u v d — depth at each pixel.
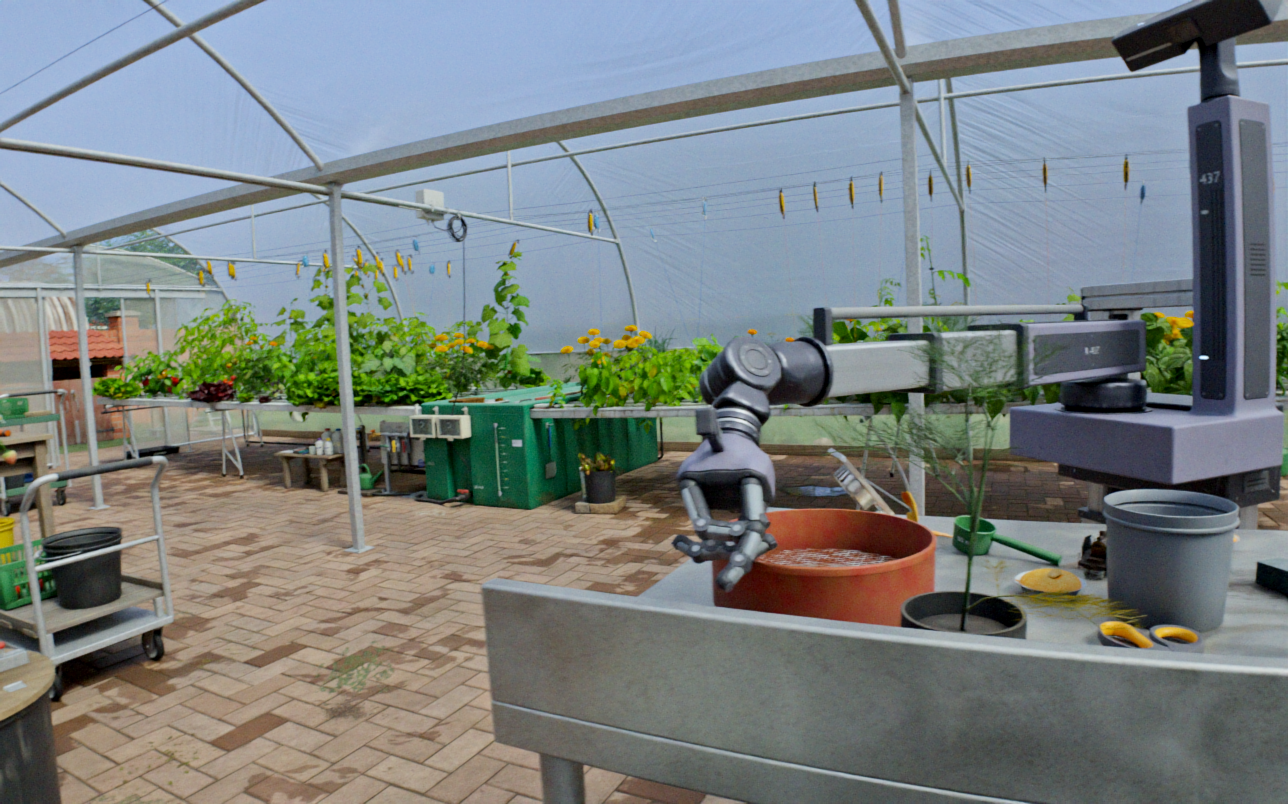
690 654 0.520
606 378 4.713
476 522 4.769
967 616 0.571
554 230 5.986
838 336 4.484
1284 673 0.366
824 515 0.923
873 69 2.686
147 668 2.591
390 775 1.927
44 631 2.203
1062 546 0.938
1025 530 1.022
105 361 10.111
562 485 5.401
